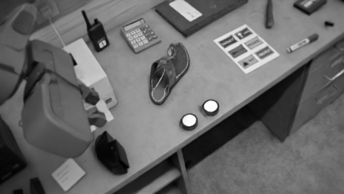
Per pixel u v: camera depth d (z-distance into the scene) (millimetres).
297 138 1747
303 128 1776
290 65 1073
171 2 1305
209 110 992
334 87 1551
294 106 1479
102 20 1238
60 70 466
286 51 1110
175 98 1056
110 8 1222
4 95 371
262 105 1721
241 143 1776
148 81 1111
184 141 968
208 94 1048
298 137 1750
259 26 1194
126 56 1191
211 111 988
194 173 1714
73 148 392
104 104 994
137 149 968
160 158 953
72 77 475
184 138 969
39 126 366
